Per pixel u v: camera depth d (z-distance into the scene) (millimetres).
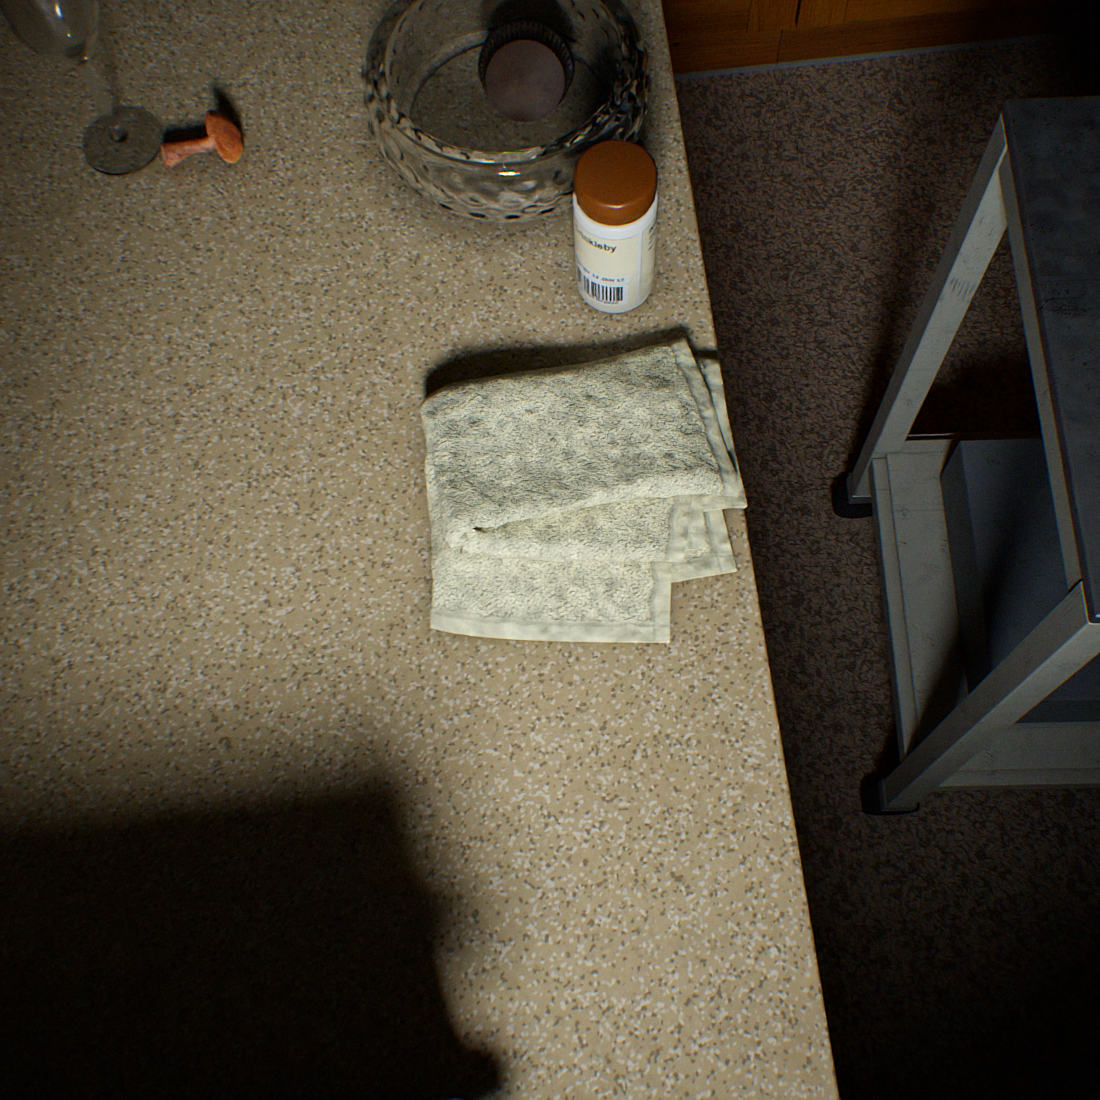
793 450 1815
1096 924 1564
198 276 877
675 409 787
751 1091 674
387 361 846
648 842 724
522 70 849
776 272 1924
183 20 961
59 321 869
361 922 715
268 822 738
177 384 846
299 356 850
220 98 932
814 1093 672
